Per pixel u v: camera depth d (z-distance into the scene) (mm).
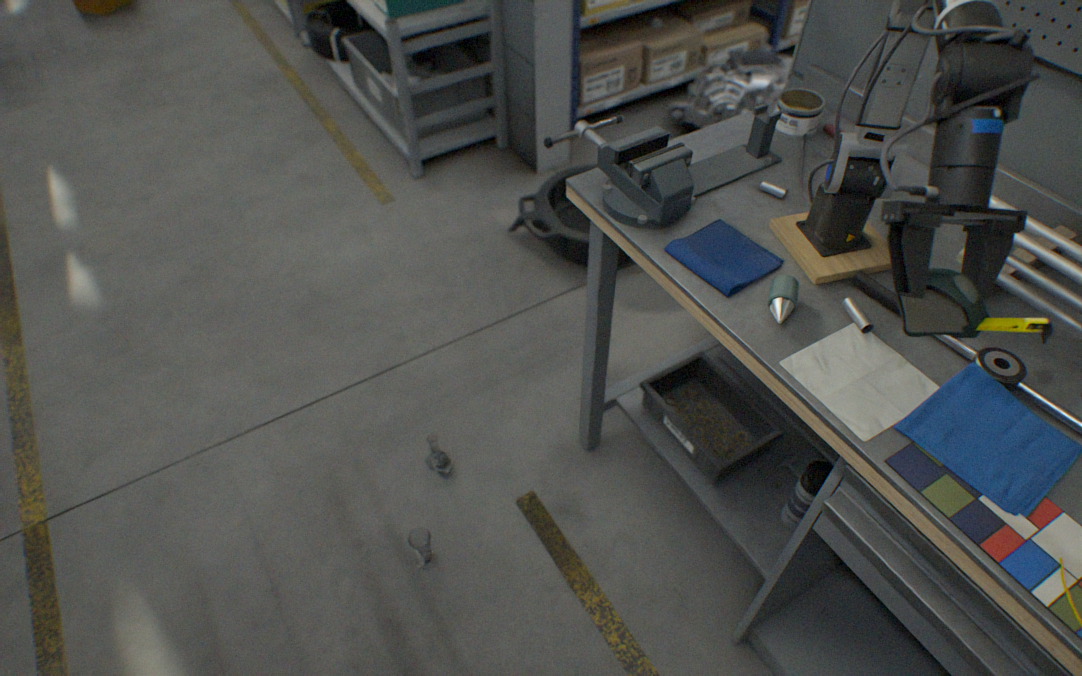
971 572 793
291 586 1659
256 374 2102
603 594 1639
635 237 1153
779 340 996
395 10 2408
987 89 650
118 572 1687
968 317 683
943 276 694
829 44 1380
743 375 1810
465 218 2602
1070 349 979
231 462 1894
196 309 2292
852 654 1477
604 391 1723
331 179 2780
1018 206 1167
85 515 1791
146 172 2826
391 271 2408
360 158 2877
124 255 2479
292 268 2423
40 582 1672
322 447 1924
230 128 3045
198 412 2009
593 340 1551
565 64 2505
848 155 992
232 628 1594
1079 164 1080
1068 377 945
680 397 1766
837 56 1376
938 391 923
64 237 2551
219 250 2492
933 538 824
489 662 1539
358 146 2939
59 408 2023
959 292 682
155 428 1972
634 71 2932
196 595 1647
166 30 3715
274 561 1702
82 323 2254
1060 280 1073
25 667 1542
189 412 2009
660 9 3148
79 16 3847
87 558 1712
